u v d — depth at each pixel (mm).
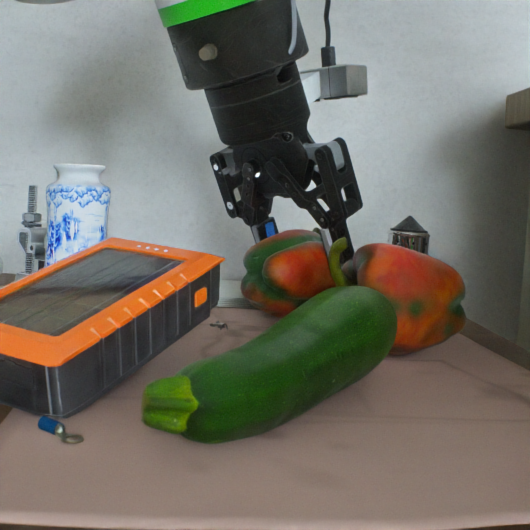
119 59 884
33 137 888
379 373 472
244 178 647
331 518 247
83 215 651
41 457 286
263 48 558
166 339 405
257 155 631
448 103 906
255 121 587
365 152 907
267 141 615
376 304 417
